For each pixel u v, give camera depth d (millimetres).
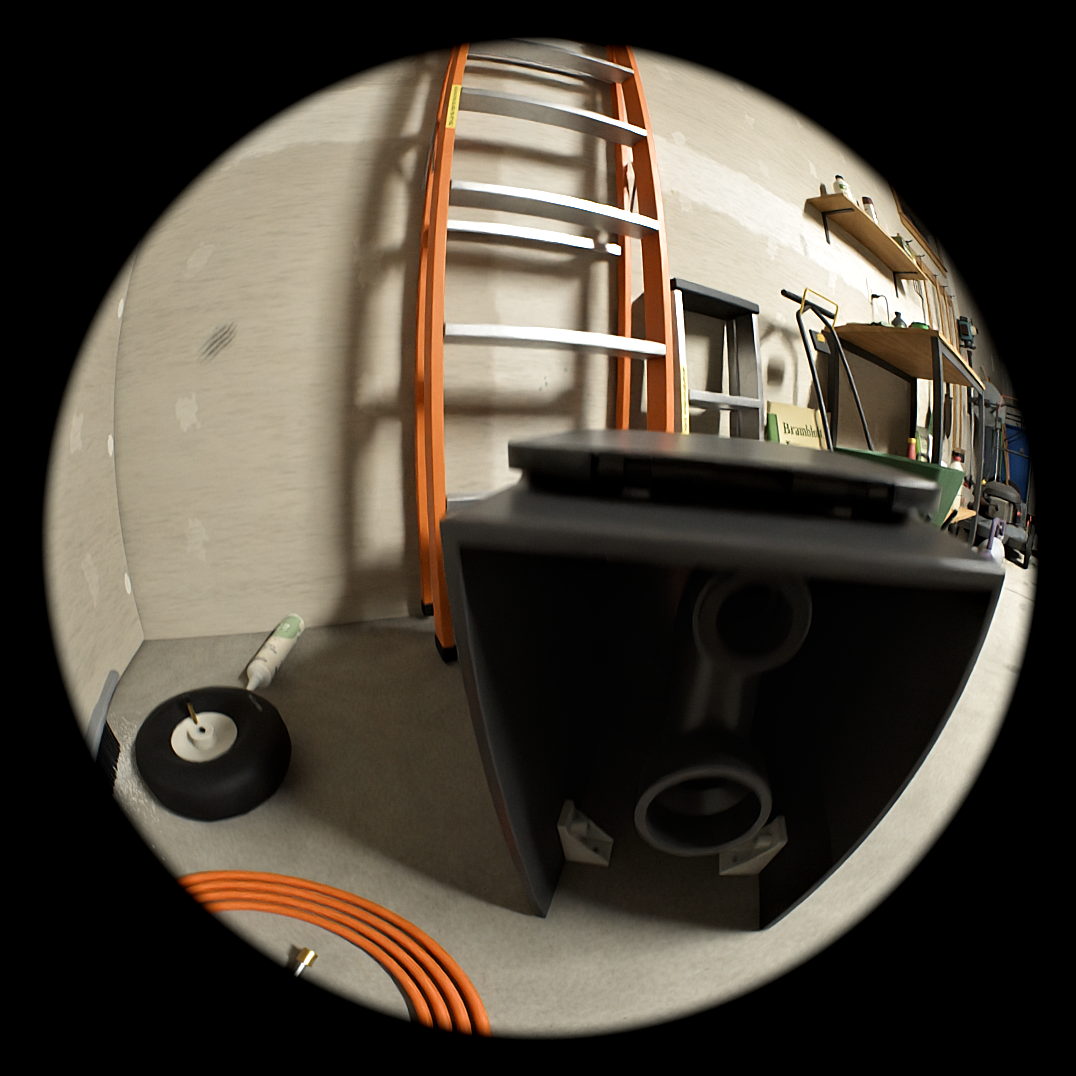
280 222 678
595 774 557
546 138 833
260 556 852
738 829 284
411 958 269
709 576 253
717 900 341
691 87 902
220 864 318
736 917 312
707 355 1171
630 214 793
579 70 714
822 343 1152
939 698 209
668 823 314
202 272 636
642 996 234
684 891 361
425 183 775
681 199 1016
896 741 247
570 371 1028
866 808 246
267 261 697
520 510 272
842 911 268
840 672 389
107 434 594
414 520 973
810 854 291
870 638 345
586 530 234
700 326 1140
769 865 352
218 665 730
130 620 683
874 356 1496
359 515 922
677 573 415
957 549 206
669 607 431
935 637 237
